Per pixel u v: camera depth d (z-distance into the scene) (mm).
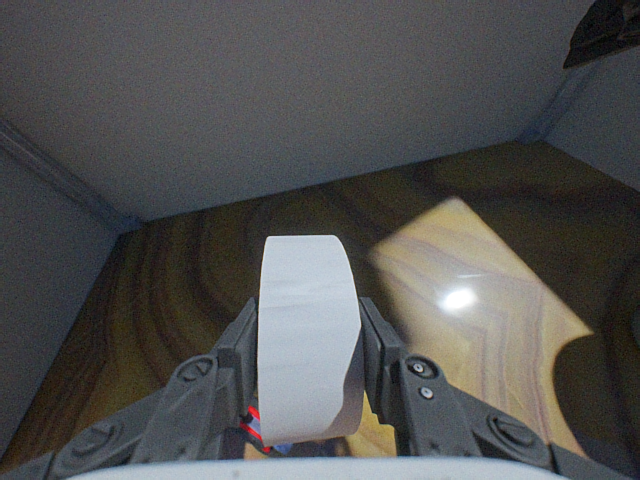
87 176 629
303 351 84
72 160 589
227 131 607
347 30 491
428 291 510
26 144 530
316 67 533
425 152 798
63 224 598
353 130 677
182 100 532
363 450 358
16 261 488
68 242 600
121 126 550
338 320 89
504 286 497
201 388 56
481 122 747
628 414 351
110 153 593
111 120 536
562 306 458
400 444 62
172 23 432
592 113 676
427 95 639
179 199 748
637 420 346
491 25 539
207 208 799
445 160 811
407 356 68
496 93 677
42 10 392
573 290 475
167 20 428
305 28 475
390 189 747
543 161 744
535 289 485
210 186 732
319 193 778
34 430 431
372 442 363
